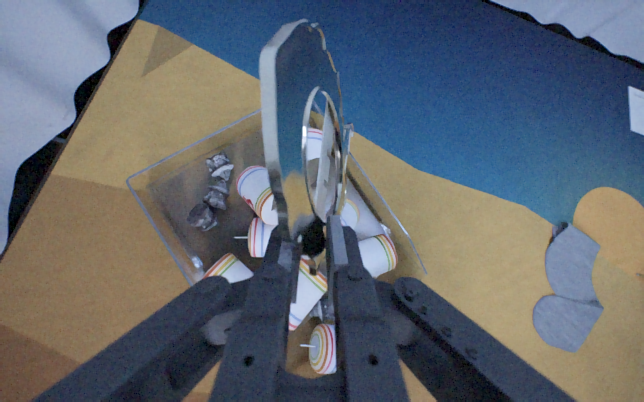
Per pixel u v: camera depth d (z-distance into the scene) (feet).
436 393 0.231
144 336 0.203
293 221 0.263
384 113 1.369
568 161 1.531
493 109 1.509
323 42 0.350
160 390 0.203
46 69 0.973
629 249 1.477
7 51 0.834
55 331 0.930
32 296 0.939
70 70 1.058
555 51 1.707
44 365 0.905
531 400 0.170
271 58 0.195
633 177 1.599
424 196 1.311
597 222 1.476
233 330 0.193
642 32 1.645
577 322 1.291
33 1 0.836
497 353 0.199
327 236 0.369
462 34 1.588
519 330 1.254
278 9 1.384
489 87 1.539
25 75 0.884
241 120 1.056
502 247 1.331
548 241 1.389
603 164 1.576
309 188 0.309
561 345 1.261
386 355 0.179
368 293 0.250
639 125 1.691
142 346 0.195
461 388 0.205
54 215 1.003
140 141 1.117
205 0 1.316
